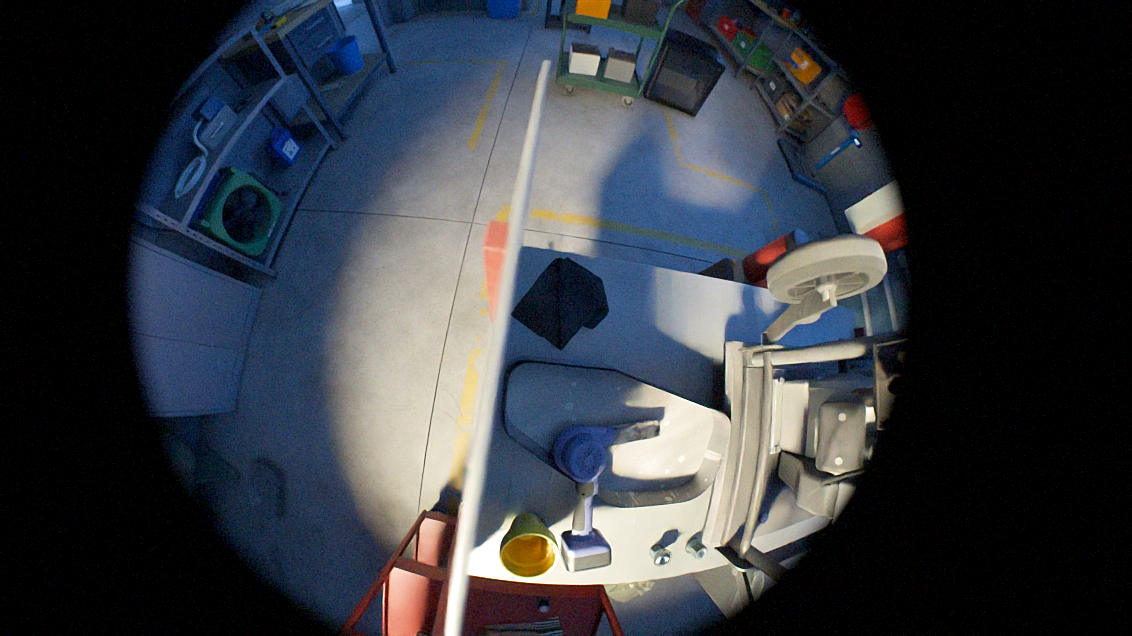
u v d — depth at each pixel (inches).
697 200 55.23
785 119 64.86
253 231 45.72
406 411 40.99
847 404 6.42
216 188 32.00
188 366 27.82
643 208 53.89
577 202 53.98
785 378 13.95
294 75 50.30
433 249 50.38
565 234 51.52
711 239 51.91
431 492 36.61
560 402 17.10
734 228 53.11
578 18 42.38
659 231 52.15
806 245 7.12
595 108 64.67
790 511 10.50
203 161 27.21
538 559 12.80
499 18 87.06
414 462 38.22
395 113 64.32
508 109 63.75
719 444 15.05
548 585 19.19
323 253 50.24
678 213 53.79
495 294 11.20
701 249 51.03
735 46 77.45
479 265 49.36
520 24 85.21
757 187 58.04
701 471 15.55
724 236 52.28
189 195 25.95
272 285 47.84
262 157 50.31
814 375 13.84
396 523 34.27
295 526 31.69
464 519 2.89
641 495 15.33
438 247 50.52
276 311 45.97
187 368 27.56
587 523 12.55
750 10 70.00
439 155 58.23
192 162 27.27
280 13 33.03
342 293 47.45
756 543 13.33
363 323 45.66
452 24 86.49
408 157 58.26
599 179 56.11
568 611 17.26
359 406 40.88
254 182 39.00
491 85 67.81
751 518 9.69
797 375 13.95
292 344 43.89
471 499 2.99
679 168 58.29
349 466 37.21
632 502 14.57
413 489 36.63
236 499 31.44
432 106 64.75
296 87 52.90
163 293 23.04
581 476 12.84
